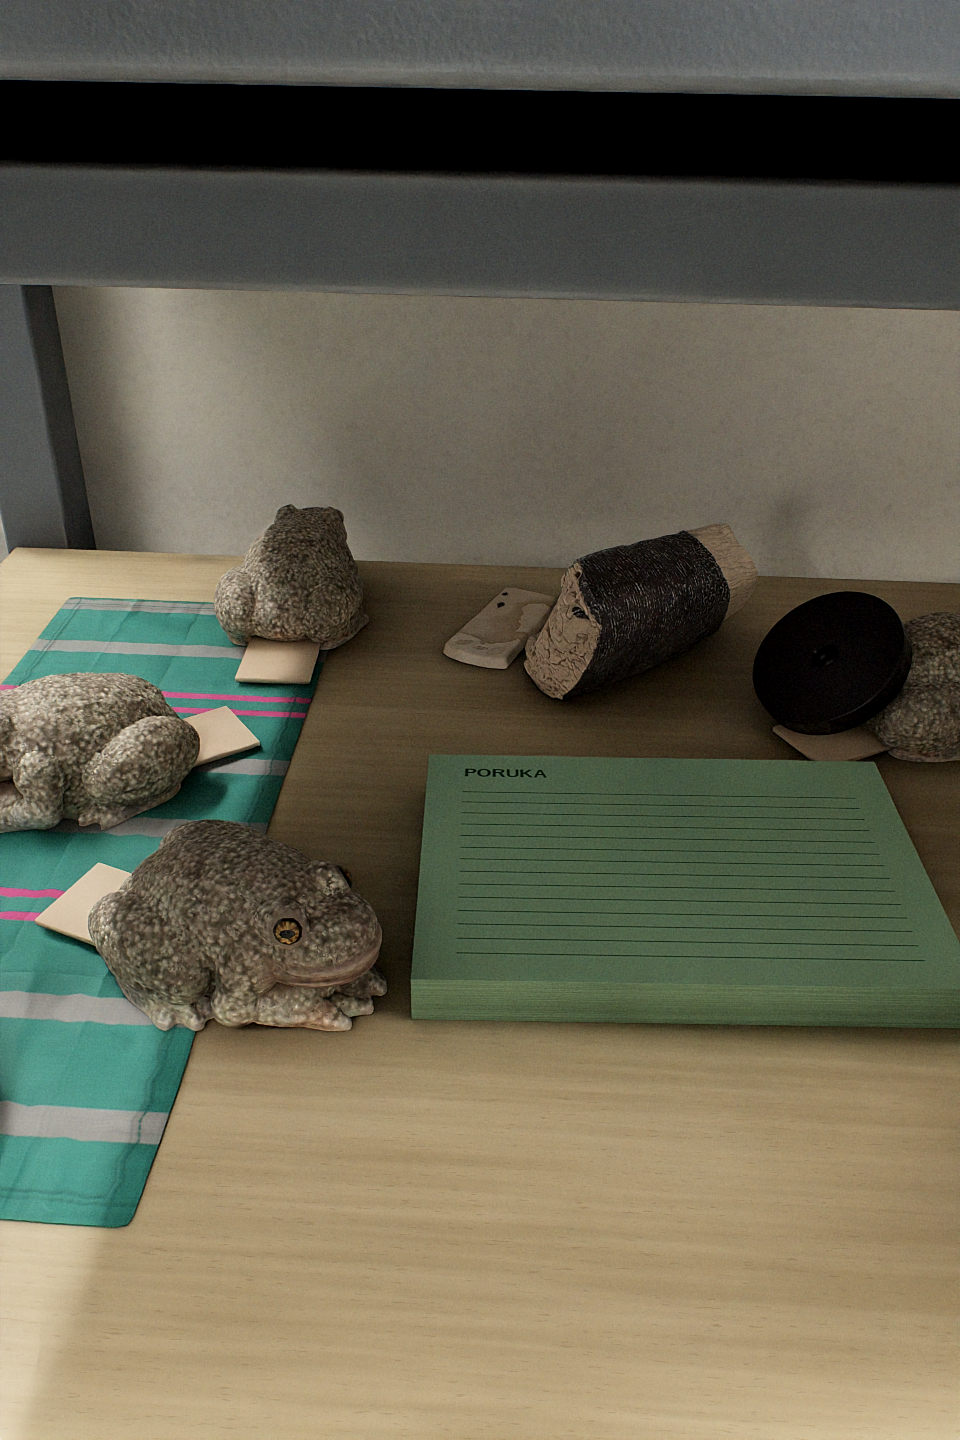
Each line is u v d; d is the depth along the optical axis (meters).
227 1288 0.363
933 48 0.096
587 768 0.561
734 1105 0.423
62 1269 0.368
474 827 0.522
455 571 0.787
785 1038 0.450
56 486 0.787
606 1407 0.335
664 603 0.630
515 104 0.168
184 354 0.814
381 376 0.813
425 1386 0.339
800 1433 0.329
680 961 0.454
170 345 0.811
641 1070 0.436
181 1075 0.431
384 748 0.611
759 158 0.126
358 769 0.595
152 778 0.550
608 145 0.133
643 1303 0.361
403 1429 0.329
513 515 0.860
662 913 0.477
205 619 0.724
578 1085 0.430
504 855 0.506
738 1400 0.337
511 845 0.512
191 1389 0.337
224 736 0.607
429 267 0.121
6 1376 0.340
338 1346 0.348
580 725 0.631
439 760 0.565
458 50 0.098
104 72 0.101
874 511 0.842
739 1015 0.452
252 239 0.121
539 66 0.099
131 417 0.840
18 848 0.538
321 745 0.612
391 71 0.100
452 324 0.792
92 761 0.541
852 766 0.565
